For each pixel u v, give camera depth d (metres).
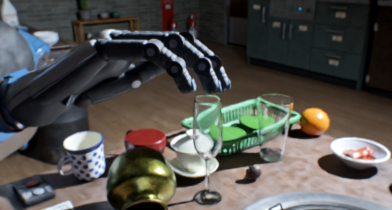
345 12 3.743
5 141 1.180
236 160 0.966
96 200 0.810
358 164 0.893
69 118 2.396
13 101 0.417
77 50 0.401
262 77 4.339
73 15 5.231
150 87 4.013
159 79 4.291
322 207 0.780
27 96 0.414
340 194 0.823
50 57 2.157
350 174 0.904
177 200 0.805
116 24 5.636
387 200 0.809
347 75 3.864
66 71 0.400
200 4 6.412
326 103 3.516
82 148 0.902
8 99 0.422
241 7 5.782
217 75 0.449
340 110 3.345
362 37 3.667
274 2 4.365
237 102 3.556
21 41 1.240
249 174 0.864
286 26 4.306
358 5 3.634
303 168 0.928
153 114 3.282
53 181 0.883
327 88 3.935
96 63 0.399
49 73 0.406
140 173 0.681
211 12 6.243
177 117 3.214
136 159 0.702
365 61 3.785
